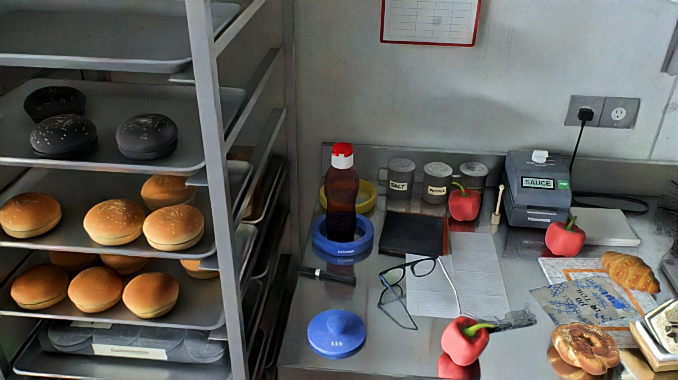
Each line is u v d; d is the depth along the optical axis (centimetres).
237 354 102.5
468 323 101.1
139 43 87.8
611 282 120.1
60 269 108.9
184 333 119.0
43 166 86.3
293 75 141.3
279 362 100.4
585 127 145.4
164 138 87.8
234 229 100.0
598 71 137.4
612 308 113.1
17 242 93.4
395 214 138.2
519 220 135.5
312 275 120.9
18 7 103.7
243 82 146.9
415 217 137.5
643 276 116.1
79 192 111.3
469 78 141.1
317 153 156.2
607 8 129.6
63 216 104.1
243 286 109.8
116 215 95.5
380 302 114.1
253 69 144.8
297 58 142.2
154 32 93.0
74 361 116.5
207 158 80.9
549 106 143.2
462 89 142.8
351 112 148.8
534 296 116.3
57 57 74.8
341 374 99.5
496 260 126.4
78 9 103.0
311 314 110.8
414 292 116.8
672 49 132.6
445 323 109.4
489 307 113.4
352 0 133.5
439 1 129.2
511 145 149.9
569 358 99.5
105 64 75.8
